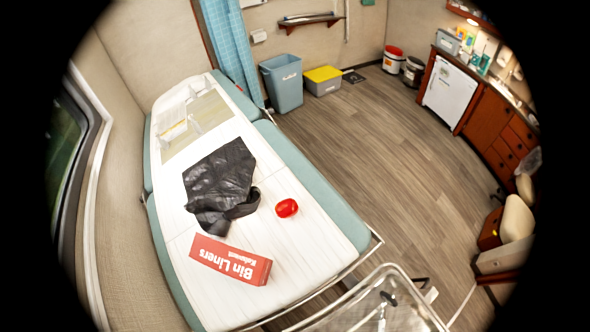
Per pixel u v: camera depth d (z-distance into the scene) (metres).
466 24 0.754
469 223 1.030
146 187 0.612
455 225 1.066
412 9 1.238
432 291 0.245
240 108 0.765
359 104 1.876
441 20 1.013
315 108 1.884
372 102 1.886
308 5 1.211
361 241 0.445
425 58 1.682
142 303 0.273
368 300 0.264
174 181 0.600
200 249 0.392
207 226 0.490
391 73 2.192
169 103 0.827
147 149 0.734
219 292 0.396
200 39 0.948
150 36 0.658
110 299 0.173
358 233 0.457
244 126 0.697
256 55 1.443
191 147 0.677
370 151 1.545
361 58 2.187
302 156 0.604
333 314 0.241
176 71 1.022
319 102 1.932
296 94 1.763
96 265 0.194
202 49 1.026
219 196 0.492
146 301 0.295
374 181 1.396
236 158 0.614
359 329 0.231
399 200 1.285
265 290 0.398
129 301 0.231
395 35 1.840
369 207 1.294
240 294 0.393
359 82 2.115
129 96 0.813
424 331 0.186
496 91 0.729
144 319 0.232
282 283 0.406
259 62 1.522
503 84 0.725
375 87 2.047
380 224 1.215
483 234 0.862
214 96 0.851
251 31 1.207
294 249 0.452
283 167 0.584
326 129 1.716
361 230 0.460
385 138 1.605
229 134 0.685
